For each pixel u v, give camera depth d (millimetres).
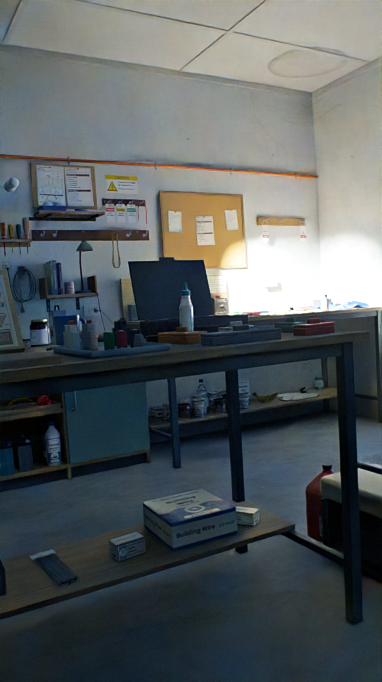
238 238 4260
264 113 4359
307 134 4570
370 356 4289
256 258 4358
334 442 3677
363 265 4270
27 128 3493
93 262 3727
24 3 2939
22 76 3468
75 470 3272
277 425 4277
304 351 1511
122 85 3788
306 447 3600
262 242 4382
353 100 4203
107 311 3784
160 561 1673
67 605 1836
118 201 3785
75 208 3646
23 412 3091
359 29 3489
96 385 1232
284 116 4453
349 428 1588
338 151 4387
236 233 4250
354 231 4319
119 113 3784
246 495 2785
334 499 2000
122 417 3352
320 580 1898
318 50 3759
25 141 3490
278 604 1765
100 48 3546
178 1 3042
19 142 3473
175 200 3995
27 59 3479
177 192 3995
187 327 1668
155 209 3934
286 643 1558
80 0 2964
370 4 3183
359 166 4214
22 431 3518
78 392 3217
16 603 1472
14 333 1595
